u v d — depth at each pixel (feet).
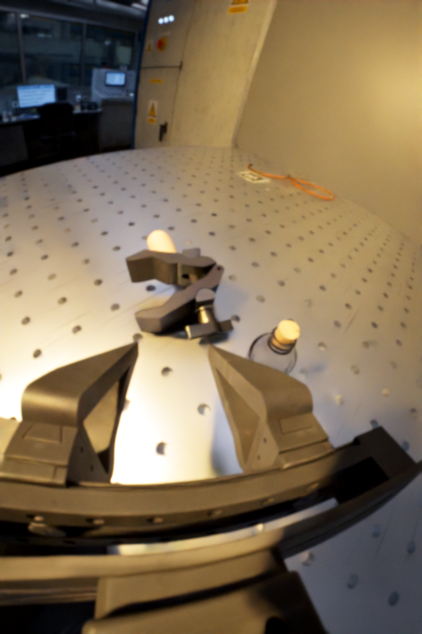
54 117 4.899
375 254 1.712
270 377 0.283
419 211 2.216
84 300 0.690
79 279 0.742
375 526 0.438
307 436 0.210
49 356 0.503
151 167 1.746
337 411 0.702
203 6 2.211
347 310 1.107
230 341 0.790
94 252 0.866
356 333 1.007
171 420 0.536
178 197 1.446
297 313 0.990
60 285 0.687
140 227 1.093
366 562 0.336
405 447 0.662
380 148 2.138
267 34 1.985
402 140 1.958
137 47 6.967
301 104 2.347
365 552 0.360
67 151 8.041
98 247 0.896
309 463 0.181
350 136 2.254
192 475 0.447
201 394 0.621
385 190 2.340
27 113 5.155
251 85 2.526
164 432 0.505
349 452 0.199
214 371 0.398
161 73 3.449
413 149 1.939
